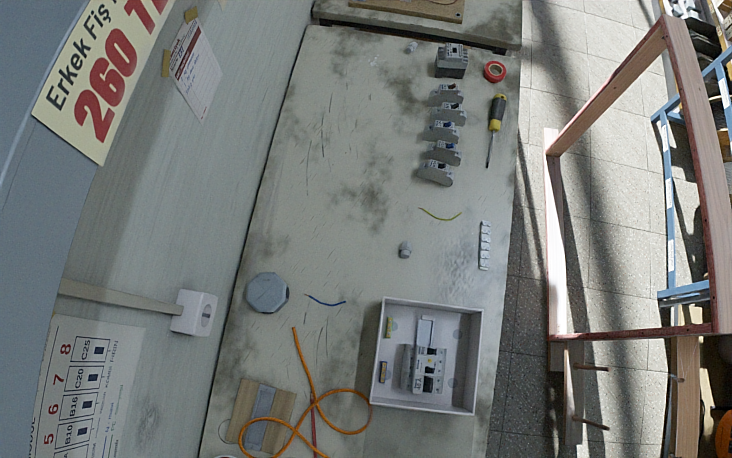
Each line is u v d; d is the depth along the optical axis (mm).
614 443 1592
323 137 956
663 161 1930
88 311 409
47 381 346
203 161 635
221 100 655
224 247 790
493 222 918
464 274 887
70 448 384
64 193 83
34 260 77
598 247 1803
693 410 874
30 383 78
